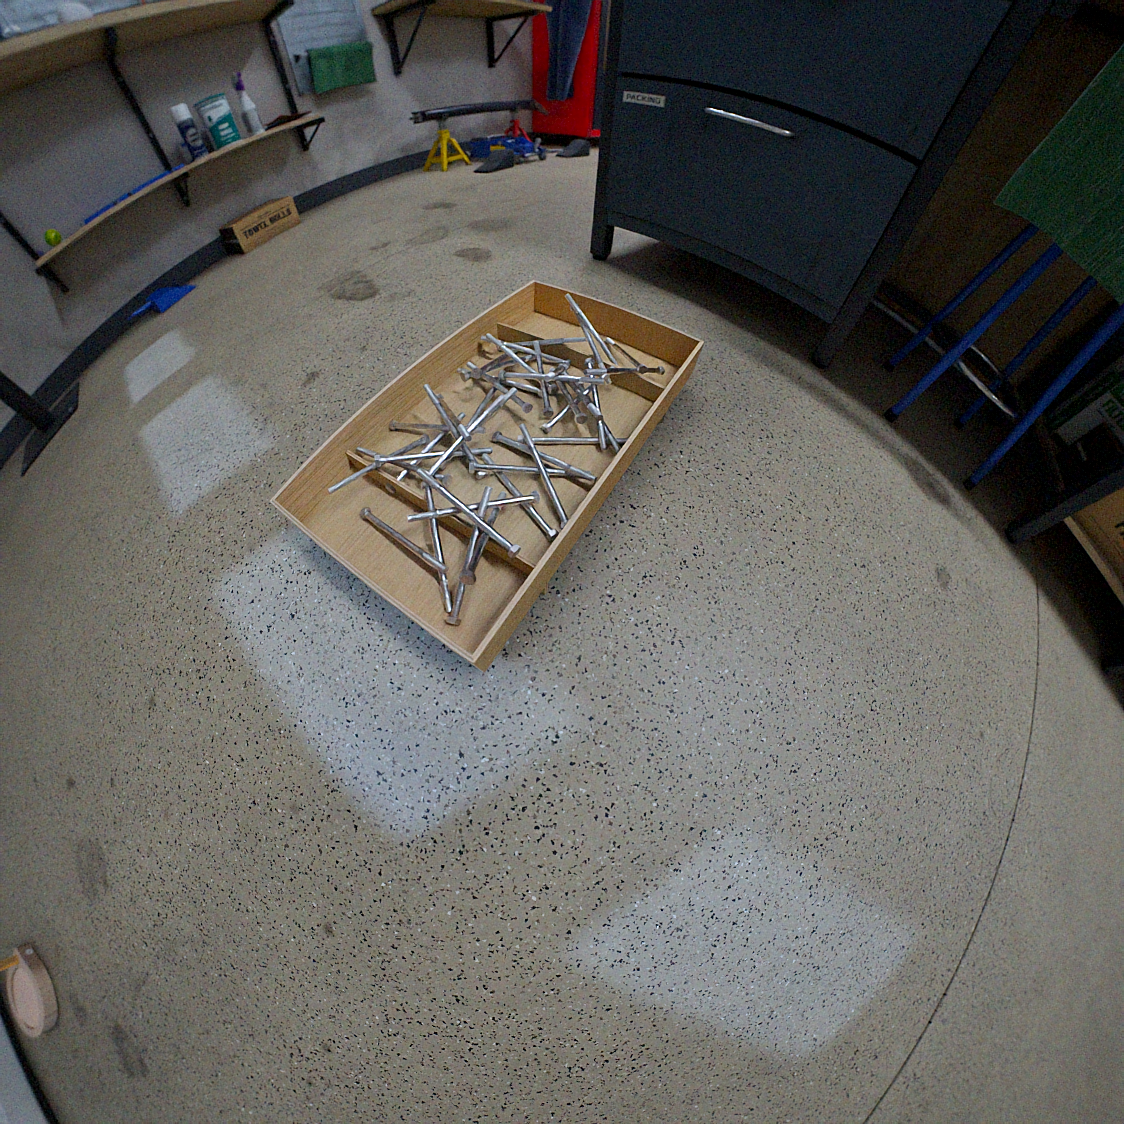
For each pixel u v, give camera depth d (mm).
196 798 303
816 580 417
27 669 331
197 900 249
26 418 523
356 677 372
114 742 313
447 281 677
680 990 240
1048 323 250
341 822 313
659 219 536
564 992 246
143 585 407
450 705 364
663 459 481
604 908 286
